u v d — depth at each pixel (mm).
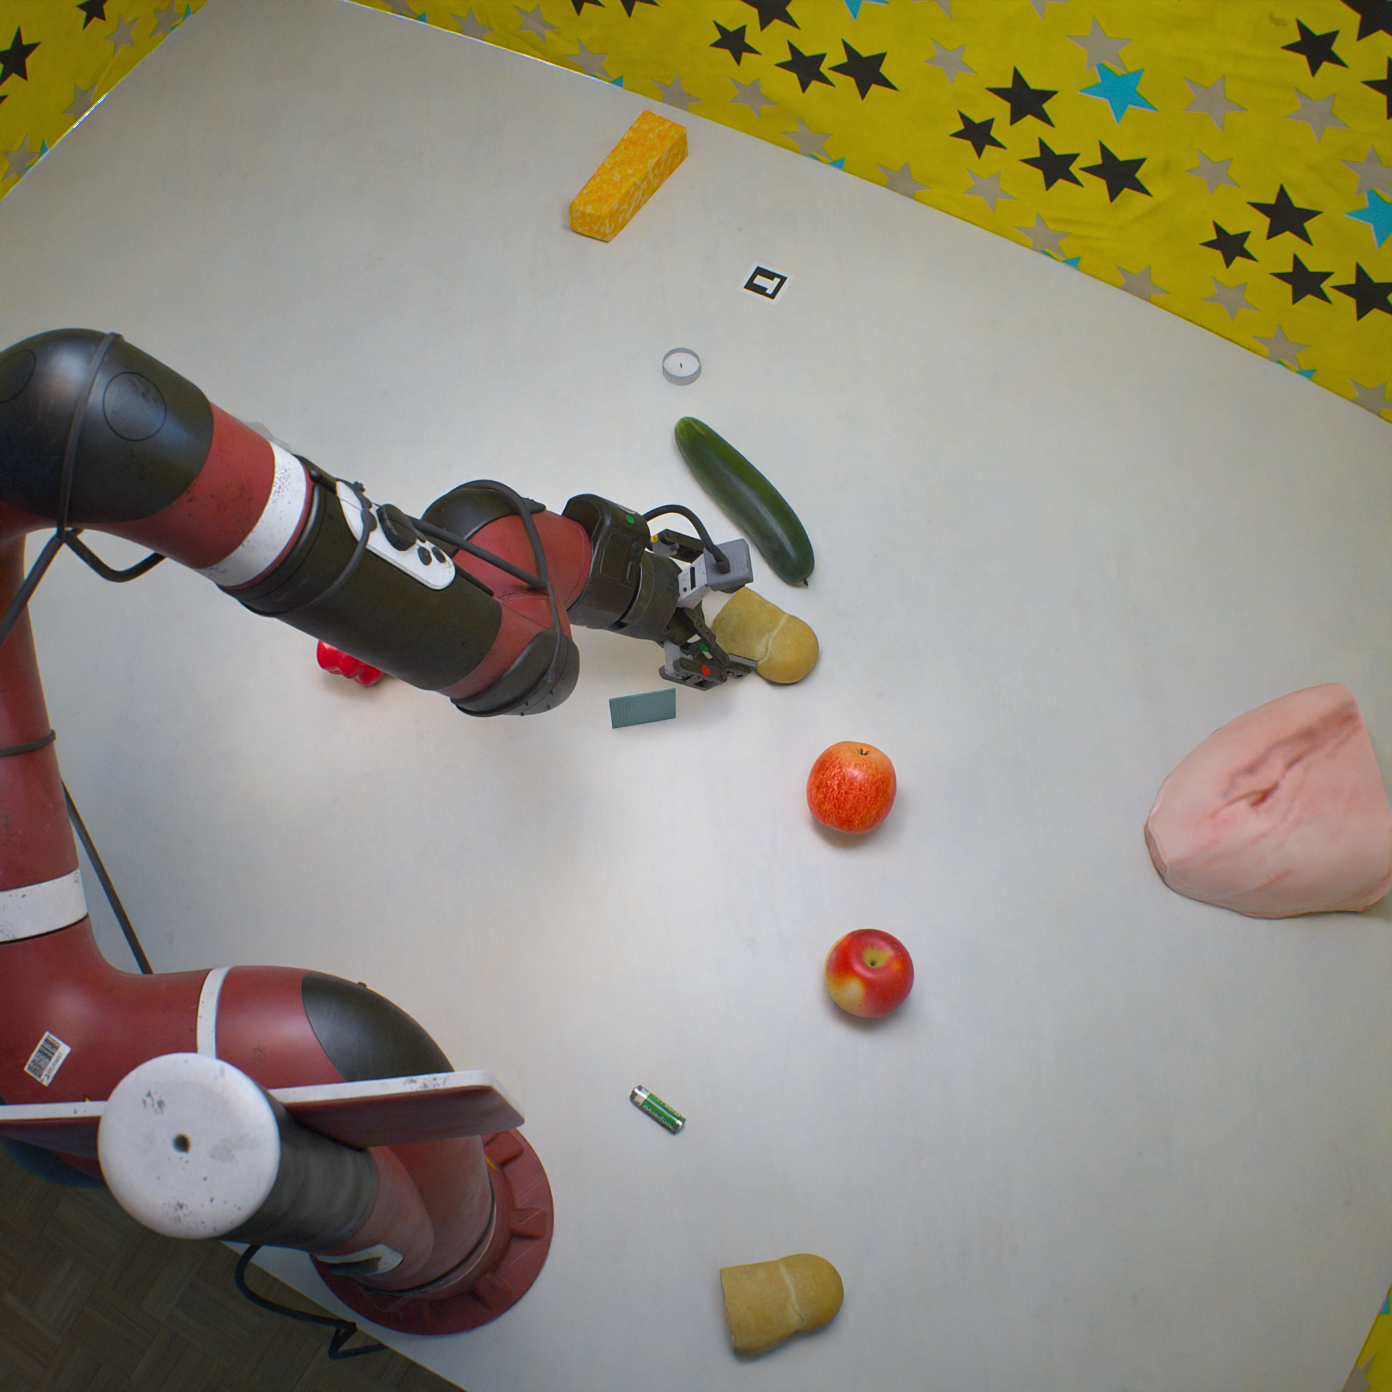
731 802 1258
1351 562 1373
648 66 1573
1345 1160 1123
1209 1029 1176
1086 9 1210
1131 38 1213
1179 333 1488
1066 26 1241
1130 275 1486
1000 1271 1090
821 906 1220
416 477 1392
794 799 1260
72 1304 1829
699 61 1527
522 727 1284
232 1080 561
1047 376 1457
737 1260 1094
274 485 772
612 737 1282
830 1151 1133
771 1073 1160
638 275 1502
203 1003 802
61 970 797
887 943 1150
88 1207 1895
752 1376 1054
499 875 1227
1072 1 1211
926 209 1551
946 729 1290
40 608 1327
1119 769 1276
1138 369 1465
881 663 1316
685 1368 1056
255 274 1501
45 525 731
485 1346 1059
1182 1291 1079
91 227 1536
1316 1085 1153
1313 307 1378
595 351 1458
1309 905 1193
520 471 1396
